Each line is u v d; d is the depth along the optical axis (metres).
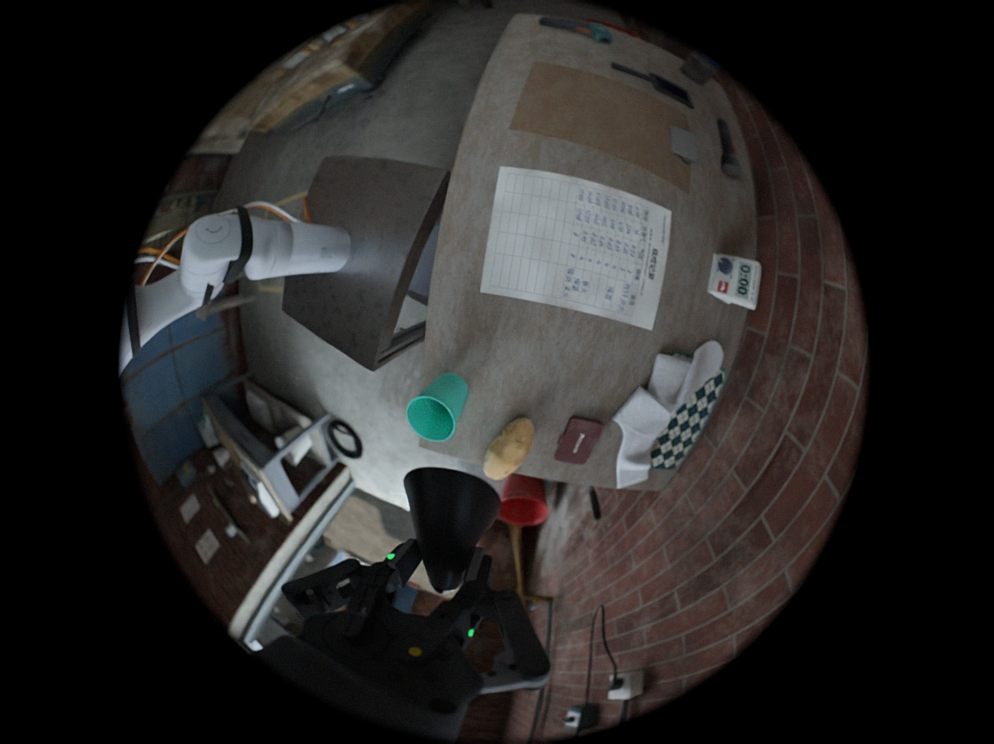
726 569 0.138
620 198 0.255
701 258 0.256
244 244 0.136
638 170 0.229
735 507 0.200
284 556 0.792
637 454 0.390
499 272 0.327
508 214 0.294
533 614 0.783
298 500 1.170
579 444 0.389
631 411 0.356
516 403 0.397
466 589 0.084
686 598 0.176
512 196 0.283
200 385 0.960
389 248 0.349
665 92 0.116
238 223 0.122
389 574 0.091
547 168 0.258
